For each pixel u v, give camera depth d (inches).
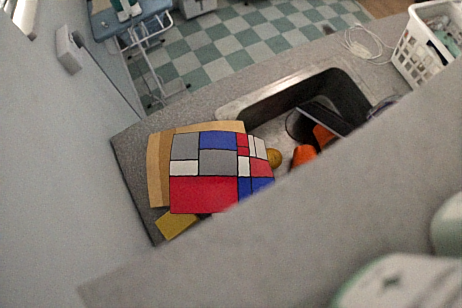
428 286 2.72
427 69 22.91
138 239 19.32
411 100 7.05
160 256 5.50
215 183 21.96
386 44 30.21
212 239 5.67
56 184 11.35
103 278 5.22
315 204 5.95
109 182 19.69
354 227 5.75
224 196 21.72
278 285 5.31
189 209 21.07
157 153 22.51
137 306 5.03
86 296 5.00
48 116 13.30
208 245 5.62
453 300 1.98
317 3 82.03
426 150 6.45
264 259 5.52
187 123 25.44
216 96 26.49
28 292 5.46
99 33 30.88
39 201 9.09
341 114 33.13
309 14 79.36
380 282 3.97
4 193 6.74
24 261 6.18
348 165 6.28
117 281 5.22
